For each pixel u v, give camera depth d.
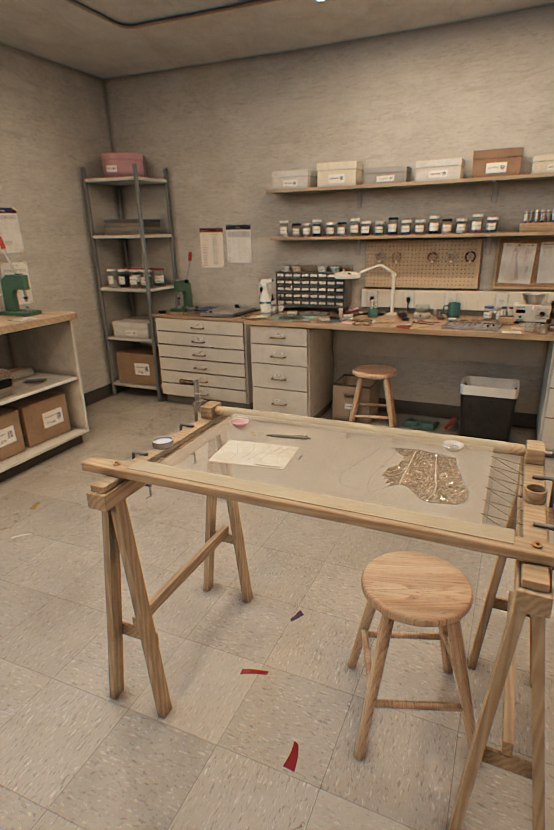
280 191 3.662
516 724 1.543
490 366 3.695
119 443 3.599
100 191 4.274
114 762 1.459
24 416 3.242
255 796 1.364
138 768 1.441
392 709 1.592
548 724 1.543
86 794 1.383
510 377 3.666
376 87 3.441
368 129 3.534
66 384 3.530
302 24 3.124
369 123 3.521
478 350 3.631
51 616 2.005
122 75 4.078
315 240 3.908
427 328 3.230
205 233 4.246
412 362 3.905
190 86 3.926
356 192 3.688
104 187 4.308
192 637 1.881
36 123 3.680
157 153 4.199
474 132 3.303
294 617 1.963
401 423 3.846
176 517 2.659
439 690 1.653
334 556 2.317
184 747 1.493
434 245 3.565
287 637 1.871
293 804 1.344
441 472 1.306
